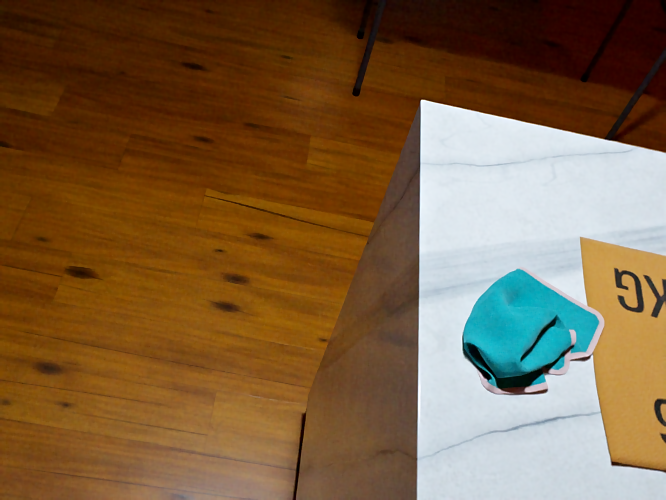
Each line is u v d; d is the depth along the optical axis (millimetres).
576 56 3312
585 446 806
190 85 2687
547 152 1114
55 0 2845
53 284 2055
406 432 825
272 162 2521
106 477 1753
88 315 2015
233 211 2349
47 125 2427
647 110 3152
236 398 1945
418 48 3113
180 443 1839
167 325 2043
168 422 1868
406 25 3204
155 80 2667
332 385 1483
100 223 2218
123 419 1850
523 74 3142
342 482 1159
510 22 3384
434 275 918
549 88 3114
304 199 2441
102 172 2346
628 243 1023
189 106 2616
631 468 800
